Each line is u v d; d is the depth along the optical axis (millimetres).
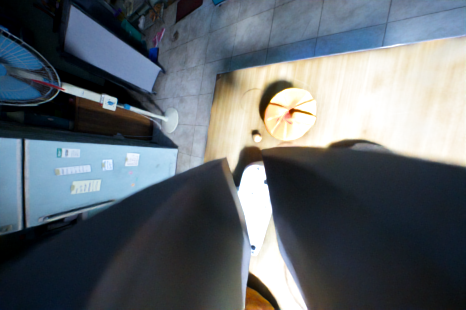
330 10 759
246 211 216
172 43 1563
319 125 201
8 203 504
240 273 53
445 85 137
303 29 837
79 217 856
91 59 1078
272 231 237
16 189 517
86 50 1023
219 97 299
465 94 130
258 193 206
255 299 224
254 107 256
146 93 1864
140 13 1777
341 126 187
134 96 2065
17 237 807
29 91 637
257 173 207
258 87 252
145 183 1094
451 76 135
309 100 170
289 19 881
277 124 191
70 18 869
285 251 54
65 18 864
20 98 620
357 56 176
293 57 871
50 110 2021
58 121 975
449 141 136
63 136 828
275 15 929
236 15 1100
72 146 653
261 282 247
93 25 963
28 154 531
